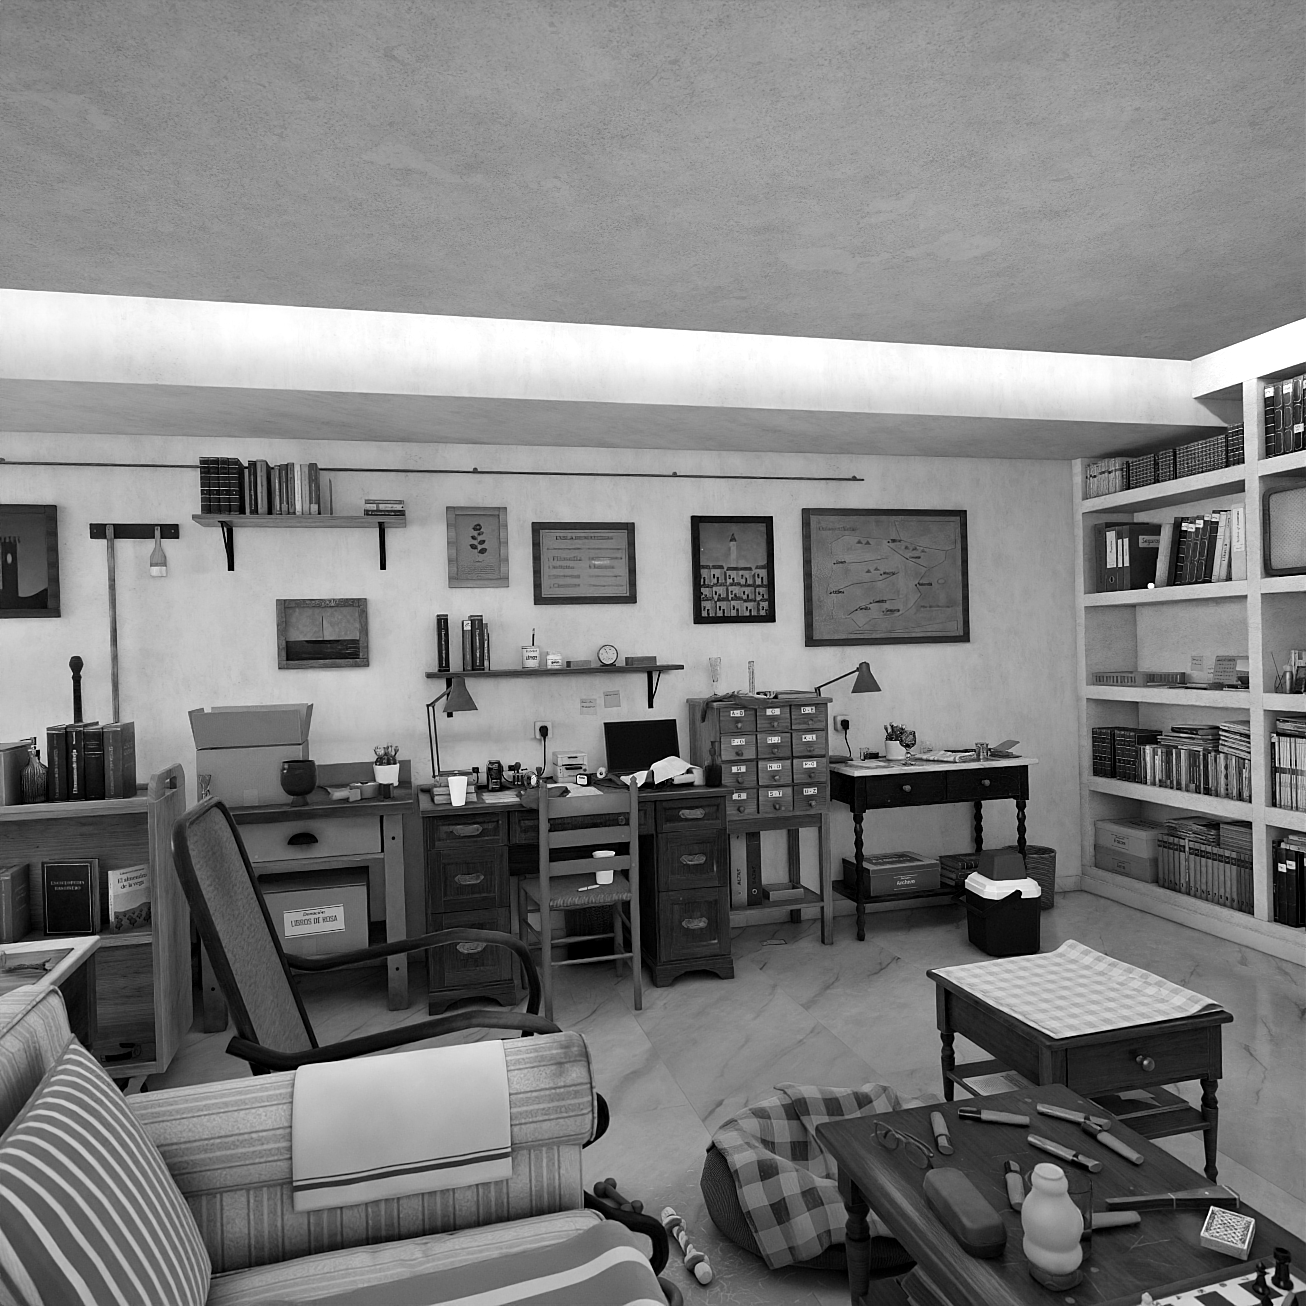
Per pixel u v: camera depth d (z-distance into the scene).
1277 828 3.875
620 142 2.084
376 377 3.279
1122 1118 2.209
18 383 3.049
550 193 2.307
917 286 2.980
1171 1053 2.143
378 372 3.280
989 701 4.780
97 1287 1.010
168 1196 1.221
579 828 3.584
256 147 2.063
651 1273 1.309
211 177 2.185
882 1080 2.838
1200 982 3.561
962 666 4.740
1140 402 4.083
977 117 2.024
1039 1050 2.100
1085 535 4.845
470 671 3.921
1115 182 2.332
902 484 4.652
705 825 3.704
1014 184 2.328
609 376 3.488
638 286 2.916
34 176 2.159
